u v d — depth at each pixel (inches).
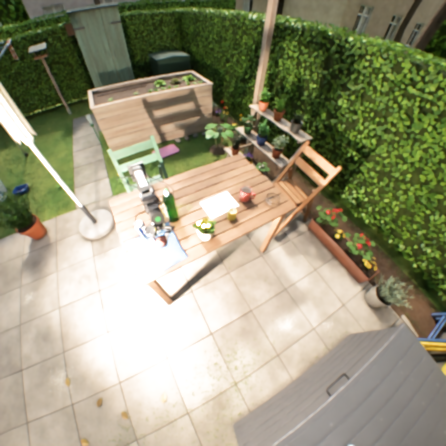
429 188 54.67
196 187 56.21
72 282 66.98
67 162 110.09
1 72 115.11
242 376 51.77
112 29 117.36
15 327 56.38
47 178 100.80
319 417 29.74
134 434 42.83
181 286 67.36
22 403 43.95
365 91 60.94
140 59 160.22
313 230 80.39
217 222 48.95
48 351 53.20
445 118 42.92
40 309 60.63
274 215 50.35
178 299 64.66
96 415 44.67
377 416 28.87
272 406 42.26
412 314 60.52
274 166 108.29
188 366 53.11
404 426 27.30
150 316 61.15
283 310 62.78
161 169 73.31
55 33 117.38
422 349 35.19
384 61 50.43
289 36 75.11
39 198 92.18
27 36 109.58
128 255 42.91
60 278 67.67
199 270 71.07
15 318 58.10
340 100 69.20
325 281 68.76
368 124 63.60
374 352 36.53
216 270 71.16
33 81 132.63
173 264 41.78
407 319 59.62
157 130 113.32
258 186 56.83
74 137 127.61
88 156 113.39
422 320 58.96
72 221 83.57
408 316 60.19
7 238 77.35
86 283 66.98
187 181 57.71
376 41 51.28
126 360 53.41
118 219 48.93
